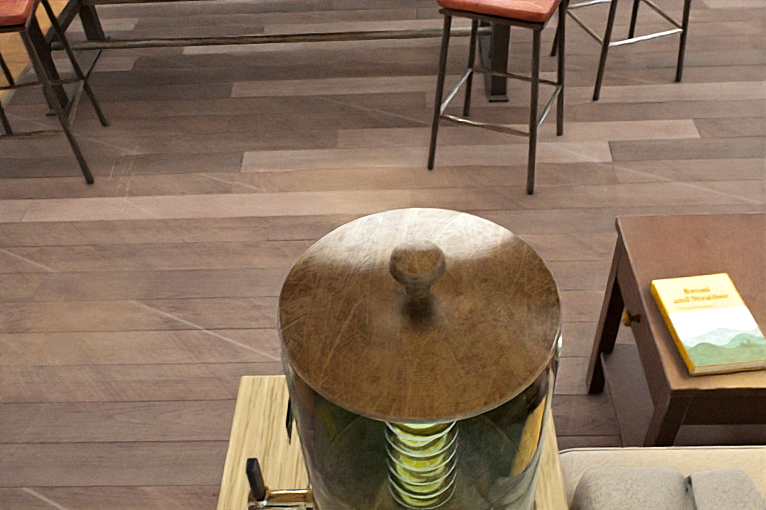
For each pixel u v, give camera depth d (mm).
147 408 2049
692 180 2638
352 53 3382
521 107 3012
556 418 1968
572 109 2985
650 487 980
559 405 1996
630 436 1726
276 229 2551
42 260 2493
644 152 2765
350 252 543
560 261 2381
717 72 3133
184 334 2234
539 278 521
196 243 2520
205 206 2656
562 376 2063
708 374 1343
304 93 3160
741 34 3347
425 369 465
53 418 2039
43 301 2358
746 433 1718
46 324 2287
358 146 2872
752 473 1181
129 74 3338
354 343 482
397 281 485
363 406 454
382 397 456
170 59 3417
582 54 3286
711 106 2957
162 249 2506
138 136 2987
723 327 1385
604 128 2884
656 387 1440
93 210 2668
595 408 1985
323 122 2999
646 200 2572
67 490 1882
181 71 3336
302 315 505
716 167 2683
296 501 696
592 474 1003
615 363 1876
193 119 3056
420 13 3628
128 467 1921
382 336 482
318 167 2789
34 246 2546
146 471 1911
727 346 1353
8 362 2187
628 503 964
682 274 1521
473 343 477
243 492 922
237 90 3201
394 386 460
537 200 2598
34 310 2331
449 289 506
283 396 1021
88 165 2863
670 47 3295
